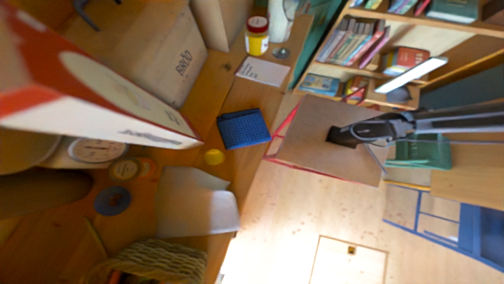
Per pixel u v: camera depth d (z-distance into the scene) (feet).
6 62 0.223
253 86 1.126
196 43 0.996
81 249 0.840
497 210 2.138
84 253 0.834
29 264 0.821
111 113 0.339
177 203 0.835
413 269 3.171
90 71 0.363
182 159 0.977
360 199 3.553
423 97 3.438
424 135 2.129
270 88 1.121
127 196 0.903
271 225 3.409
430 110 0.680
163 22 0.712
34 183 0.692
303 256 3.242
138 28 0.671
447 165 2.314
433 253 3.249
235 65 1.179
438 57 1.839
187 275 0.618
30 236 0.858
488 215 2.121
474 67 2.874
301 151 1.233
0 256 0.832
